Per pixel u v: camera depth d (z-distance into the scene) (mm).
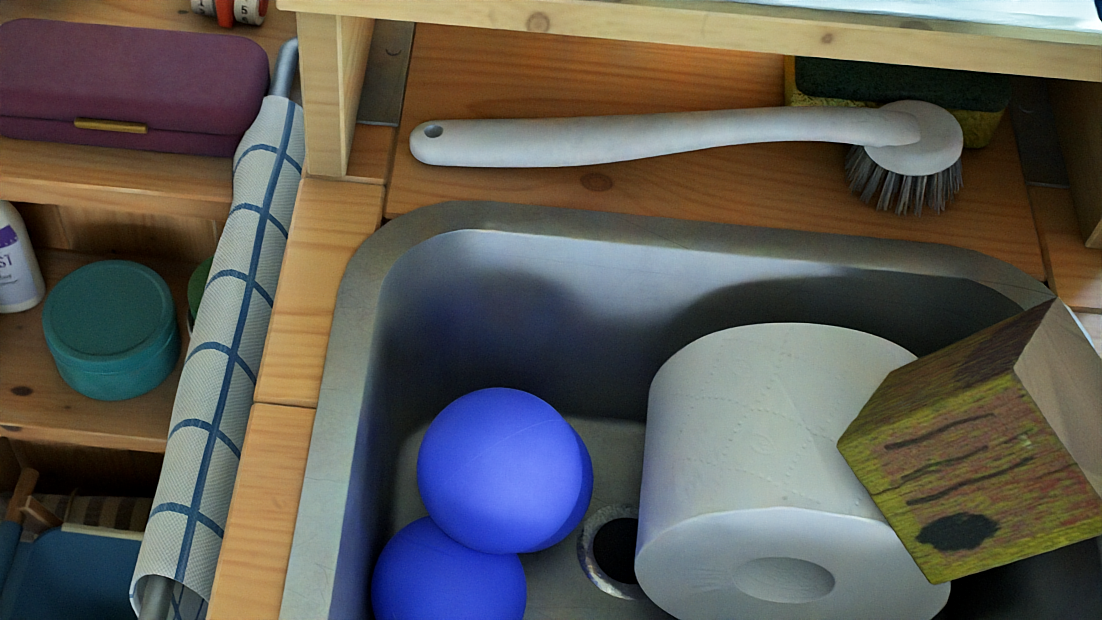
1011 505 472
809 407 537
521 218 589
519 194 599
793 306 600
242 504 505
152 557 560
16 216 967
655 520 552
